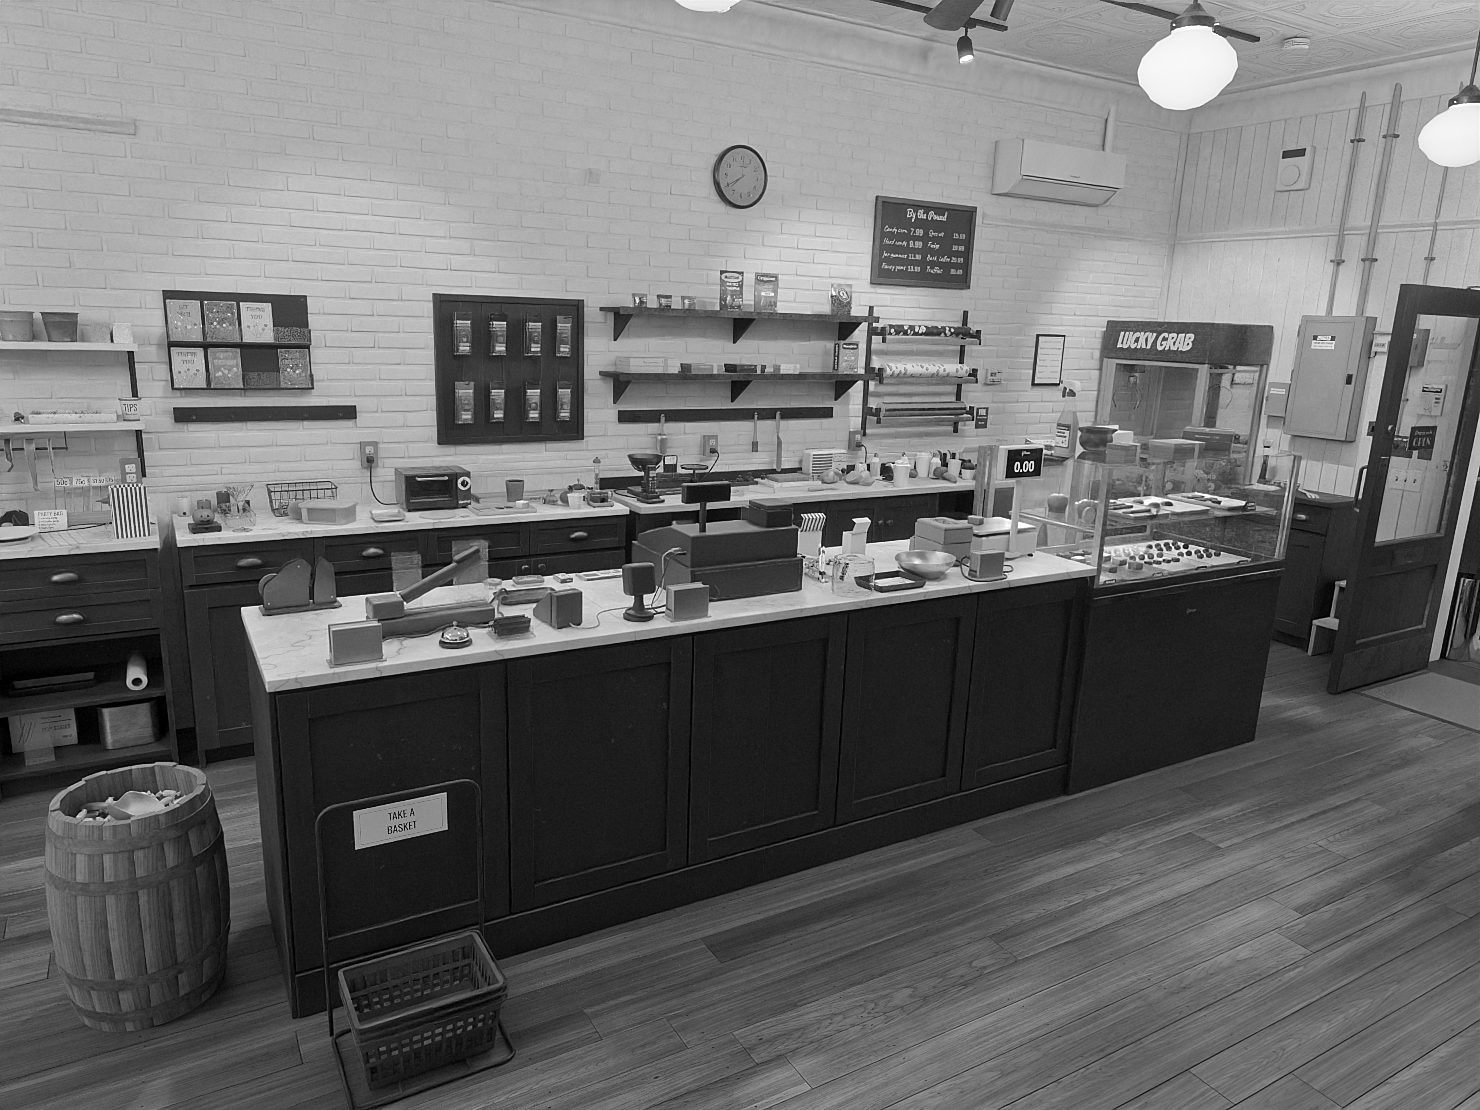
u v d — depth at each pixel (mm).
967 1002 2671
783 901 3107
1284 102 5896
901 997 2682
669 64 4655
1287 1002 2716
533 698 2678
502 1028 2499
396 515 4095
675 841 3001
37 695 3660
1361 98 5537
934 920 3035
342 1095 2283
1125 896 3200
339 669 2369
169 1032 2461
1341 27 4717
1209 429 4291
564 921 2857
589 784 2824
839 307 5212
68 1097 2250
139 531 3610
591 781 2825
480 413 4540
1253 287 6204
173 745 3790
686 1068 2402
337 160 4051
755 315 4887
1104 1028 2590
